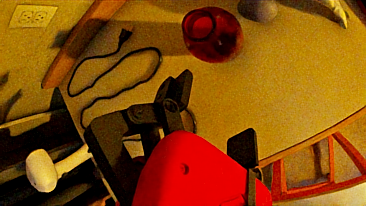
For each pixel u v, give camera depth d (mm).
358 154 403
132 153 568
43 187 402
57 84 668
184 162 85
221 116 403
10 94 560
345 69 223
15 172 544
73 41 491
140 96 499
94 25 473
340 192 335
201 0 344
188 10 367
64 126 1160
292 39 275
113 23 478
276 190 514
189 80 135
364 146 731
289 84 307
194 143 93
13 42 364
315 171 1005
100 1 397
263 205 111
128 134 111
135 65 481
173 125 110
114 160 90
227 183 95
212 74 387
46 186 404
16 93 582
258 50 321
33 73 551
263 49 315
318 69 262
